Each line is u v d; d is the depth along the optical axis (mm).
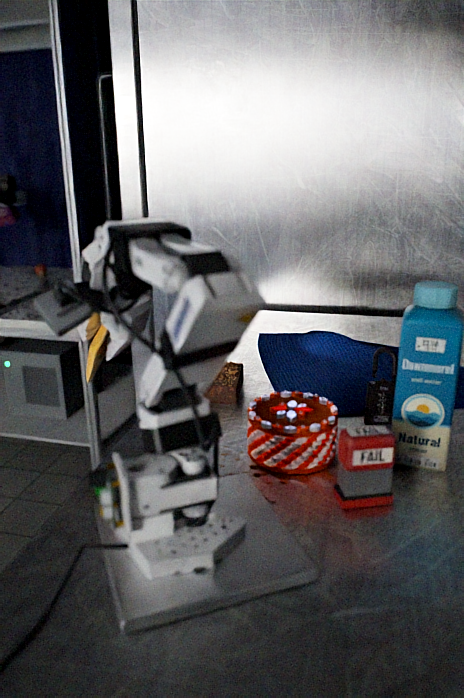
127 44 1149
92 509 521
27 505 2075
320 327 1097
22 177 2758
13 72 2599
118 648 368
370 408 676
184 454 447
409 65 1044
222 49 1110
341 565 444
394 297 1193
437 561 446
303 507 521
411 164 1100
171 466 429
